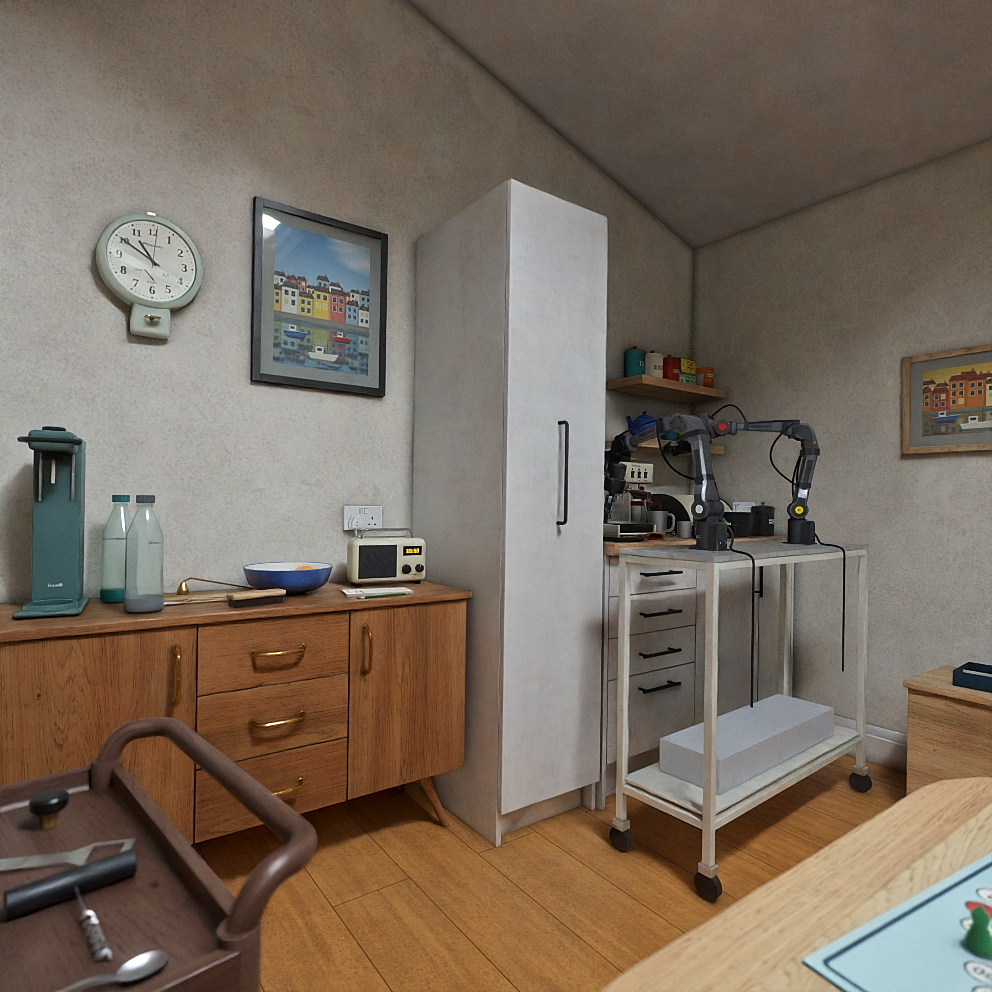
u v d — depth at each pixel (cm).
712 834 165.2
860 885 50.8
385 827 199.5
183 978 40.8
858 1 194.6
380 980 136.0
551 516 198.3
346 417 219.4
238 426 198.3
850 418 267.1
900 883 51.1
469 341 204.7
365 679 178.1
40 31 167.9
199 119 191.0
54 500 155.0
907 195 250.7
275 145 204.4
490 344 195.1
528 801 193.5
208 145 192.5
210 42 192.7
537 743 195.5
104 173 176.7
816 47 211.7
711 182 282.8
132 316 177.4
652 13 214.2
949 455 237.8
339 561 218.2
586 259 206.5
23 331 166.2
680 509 288.0
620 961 142.7
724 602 253.0
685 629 238.4
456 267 211.8
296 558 209.4
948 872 52.8
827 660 273.5
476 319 201.6
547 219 196.5
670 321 322.2
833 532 272.2
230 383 196.8
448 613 194.2
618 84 244.8
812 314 281.0
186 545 189.7
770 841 194.7
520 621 191.2
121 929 48.4
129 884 54.0
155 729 74.3
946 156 240.0
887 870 52.9
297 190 208.7
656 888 170.0
